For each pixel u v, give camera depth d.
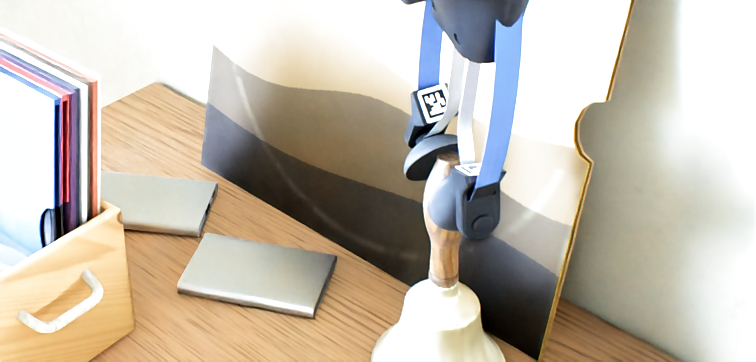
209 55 0.984
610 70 0.646
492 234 0.731
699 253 0.687
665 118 0.667
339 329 0.763
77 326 0.731
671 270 0.707
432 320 0.687
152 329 0.774
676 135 0.666
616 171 0.709
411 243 0.783
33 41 1.213
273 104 0.853
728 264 0.675
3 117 0.708
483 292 0.746
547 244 0.702
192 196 0.882
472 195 0.603
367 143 0.793
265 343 0.756
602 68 0.650
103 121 0.998
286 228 0.857
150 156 0.948
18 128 0.699
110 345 0.761
